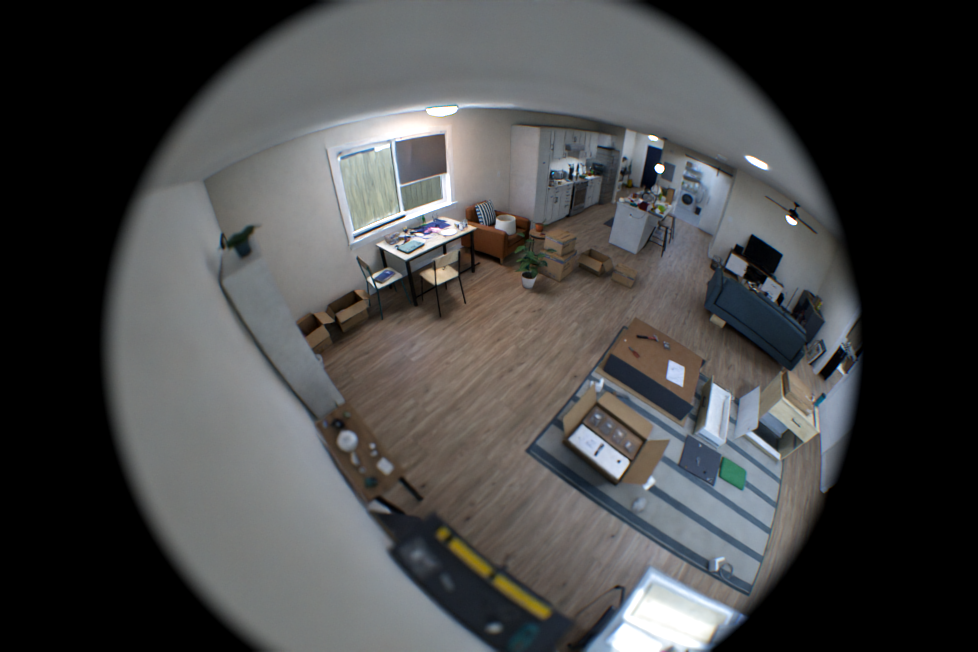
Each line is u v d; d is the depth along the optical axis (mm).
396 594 599
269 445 680
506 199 4983
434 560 895
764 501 1526
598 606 1314
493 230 3956
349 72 278
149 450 154
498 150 4102
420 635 434
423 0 90
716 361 2905
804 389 1457
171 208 499
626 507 1866
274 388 1267
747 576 1047
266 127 538
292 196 2297
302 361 1770
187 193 761
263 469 523
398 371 2923
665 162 6159
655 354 2638
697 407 2462
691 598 775
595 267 4043
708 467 1959
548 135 3889
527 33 176
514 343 3183
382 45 187
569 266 4038
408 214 3734
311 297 3161
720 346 3092
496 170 4357
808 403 1341
